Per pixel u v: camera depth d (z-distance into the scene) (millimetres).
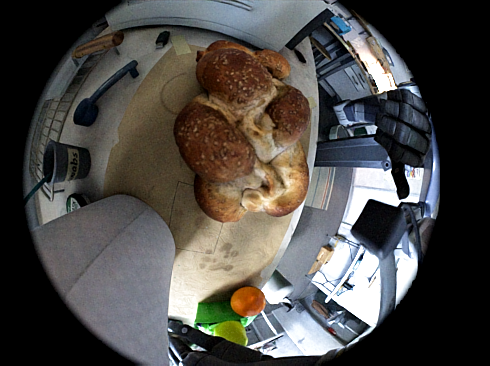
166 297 51
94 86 63
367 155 328
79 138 70
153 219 99
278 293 471
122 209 73
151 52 86
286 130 78
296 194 101
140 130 103
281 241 171
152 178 112
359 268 916
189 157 70
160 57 94
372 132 1075
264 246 162
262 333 909
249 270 160
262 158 92
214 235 138
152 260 61
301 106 71
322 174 1309
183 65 106
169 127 113
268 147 88
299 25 51
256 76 64
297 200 101
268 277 178
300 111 71
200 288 138
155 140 110
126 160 101
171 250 103
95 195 89
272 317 1326
